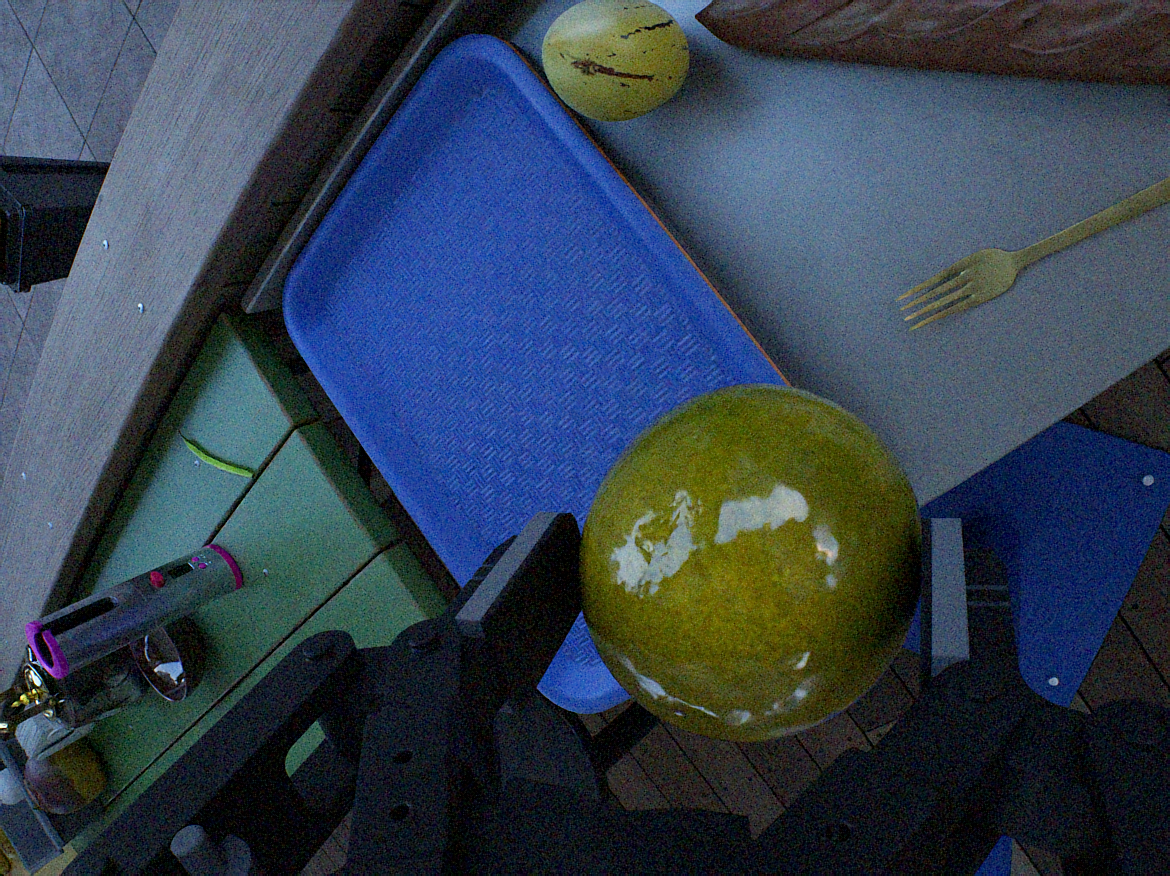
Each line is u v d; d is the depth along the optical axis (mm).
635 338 493
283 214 614
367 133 525
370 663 127
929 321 412
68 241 1978
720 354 464
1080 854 81
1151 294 361
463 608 130
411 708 101
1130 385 1112
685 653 122
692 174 468
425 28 475
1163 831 65
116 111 2201
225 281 604
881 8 360
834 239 436
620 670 134
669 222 483
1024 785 83
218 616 779
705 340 468
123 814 95
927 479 443
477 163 517
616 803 1869
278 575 700
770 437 130
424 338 578
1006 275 392
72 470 773
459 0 461
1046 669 1266
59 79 2337
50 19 2293
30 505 864
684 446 134
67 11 2232
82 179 2127
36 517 863
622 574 129
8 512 913
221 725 110
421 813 83
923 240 412
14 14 2409
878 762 78
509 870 81
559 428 538
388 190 554
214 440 698
